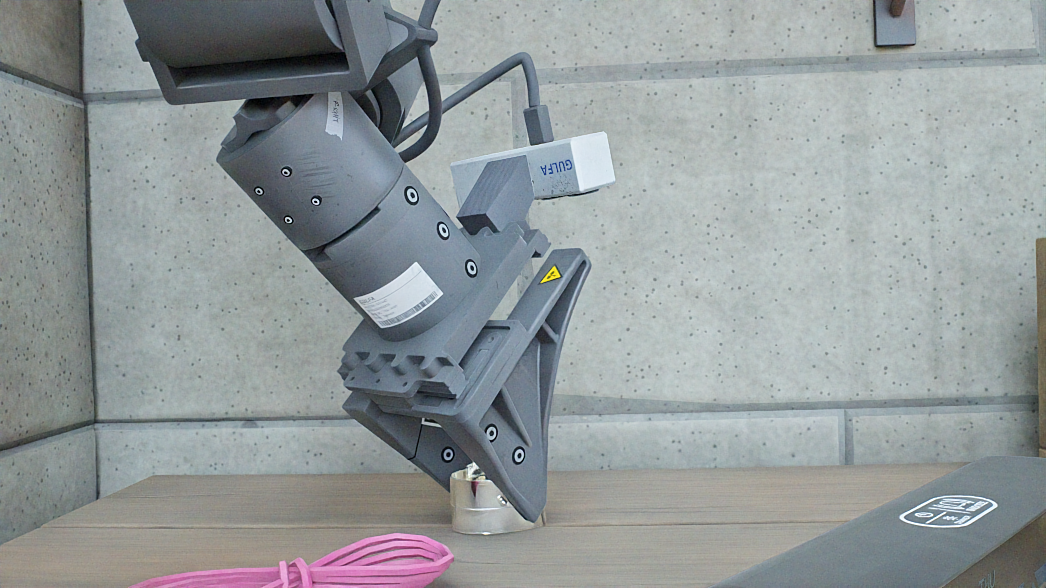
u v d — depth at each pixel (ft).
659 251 1.755
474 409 1.129
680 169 1.749
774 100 1.733
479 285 1.204
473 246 1.301
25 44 1.628
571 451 1.775
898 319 1.723
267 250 1.812
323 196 1.078
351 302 1.204
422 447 1.363
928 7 1.707
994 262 1.707
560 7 1.760
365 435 1.806
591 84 1.766
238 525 1.388
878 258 1.724
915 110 1.713
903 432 1.724
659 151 1.752
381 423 1.318
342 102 1.085
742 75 1.746
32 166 1.632
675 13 1.744
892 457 1.725
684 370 1.755
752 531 1.267
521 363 1.266
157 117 1.825
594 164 1.306
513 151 1.373
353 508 1.475
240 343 1.819
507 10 1.768
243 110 1.053
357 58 0.982
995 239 1.706
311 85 1.011
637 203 1.757
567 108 1.764
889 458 1.725
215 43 0.962
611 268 1.762
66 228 1.740
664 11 1.745
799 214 1.733
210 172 1.818
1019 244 1.703
